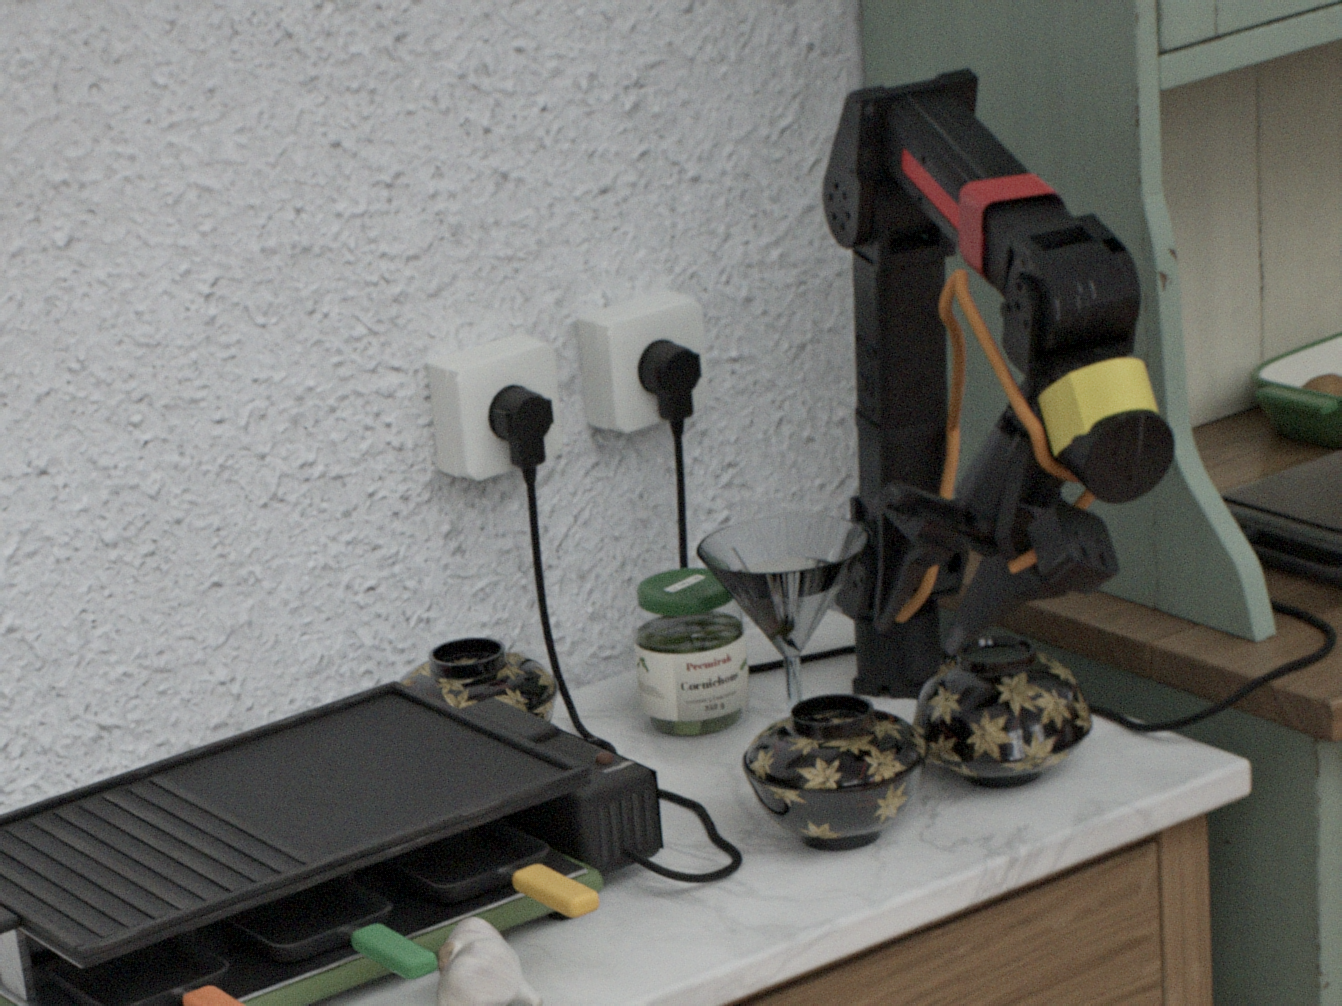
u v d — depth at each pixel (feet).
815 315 9.554
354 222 8.786
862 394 8.815
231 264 8.652
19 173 8.314
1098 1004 8.634
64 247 8.422
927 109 8.314
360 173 8.756
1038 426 7.899
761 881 8.280
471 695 8.811
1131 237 8.737
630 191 9.157
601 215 9.134
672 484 9.477
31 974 7.893
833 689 9.226
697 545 9.573
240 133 8.566
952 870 8.209
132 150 8.439
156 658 8.852
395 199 8.825
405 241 8.872
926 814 8.492
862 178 8.433
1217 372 10.208
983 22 8.938
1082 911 8.522
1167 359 8.778
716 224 9.316
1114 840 8.397
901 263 8.561
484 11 8.801
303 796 8.173
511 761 8.205
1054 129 8.845
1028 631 9.258
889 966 8.268
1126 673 9.099
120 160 8.431
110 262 8.492
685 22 9.097
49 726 8.757
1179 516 8.892
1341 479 9.371
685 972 7.921
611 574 9.461
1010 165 8.120
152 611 8.810
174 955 7.988
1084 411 7.776
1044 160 8.907
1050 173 8.903
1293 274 10.247
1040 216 7.957
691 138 9.203
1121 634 8.973
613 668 9.549
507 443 9.016
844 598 9.083
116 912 7.729
